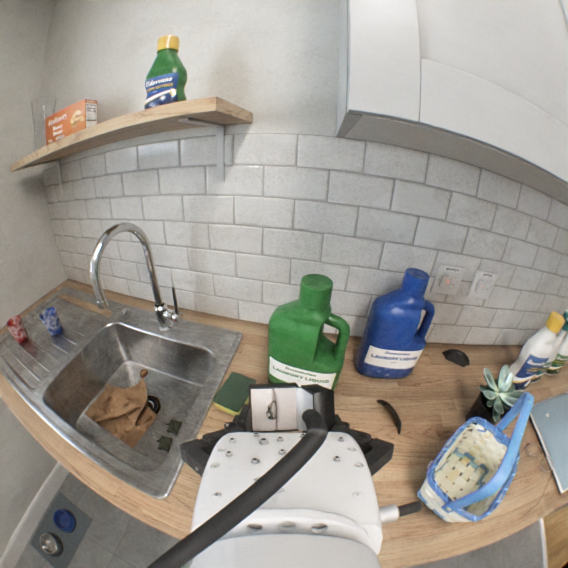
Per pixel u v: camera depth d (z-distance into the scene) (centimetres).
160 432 53.6
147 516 23.2
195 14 36.4
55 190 69.3
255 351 64.1
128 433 50.7
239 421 18.1
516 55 10.0
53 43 38.6
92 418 51.4
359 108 18.3
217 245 65.2
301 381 48.1
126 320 70.0
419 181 47.1
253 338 68.7
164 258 71.2
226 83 45.7
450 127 16.7
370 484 8.6
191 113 32.7
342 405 48.9
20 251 62.9
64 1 27.7
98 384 60.9
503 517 15.0
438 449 35.2
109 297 81.5
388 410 46.5
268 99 46.2
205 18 37.0
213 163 55.0
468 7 9.2
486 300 55.1
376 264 58.5
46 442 28.2
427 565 38.2
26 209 62.8
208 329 70.7
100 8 33.1
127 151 57.1
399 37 13.7
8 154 46.9
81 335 61.7
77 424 47.7
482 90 13.7
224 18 36.8
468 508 19.2
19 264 62.9
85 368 56.5
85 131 36.5
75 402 50.0
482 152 21.6
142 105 50.6
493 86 12.9
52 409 39.2
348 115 20.9
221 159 54.1
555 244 40.8
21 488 36.6
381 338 49.9
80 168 62.6
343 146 47.7
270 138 50.0
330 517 5.7
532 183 30.2
